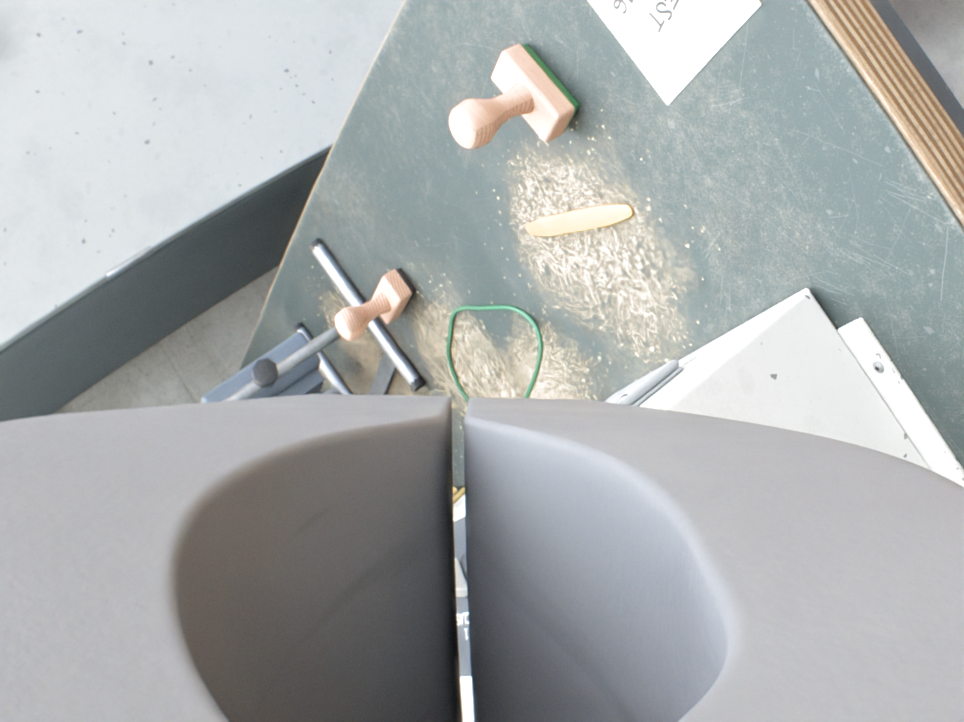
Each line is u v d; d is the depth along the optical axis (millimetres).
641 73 613
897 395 611
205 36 1407
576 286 772
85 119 1264
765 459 56
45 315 1169
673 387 587
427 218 868
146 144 1314
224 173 1376
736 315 671
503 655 70
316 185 989
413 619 69
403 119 814
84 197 1240
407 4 731
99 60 1296
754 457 57
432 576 71
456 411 1029
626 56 613
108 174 1269
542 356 815
